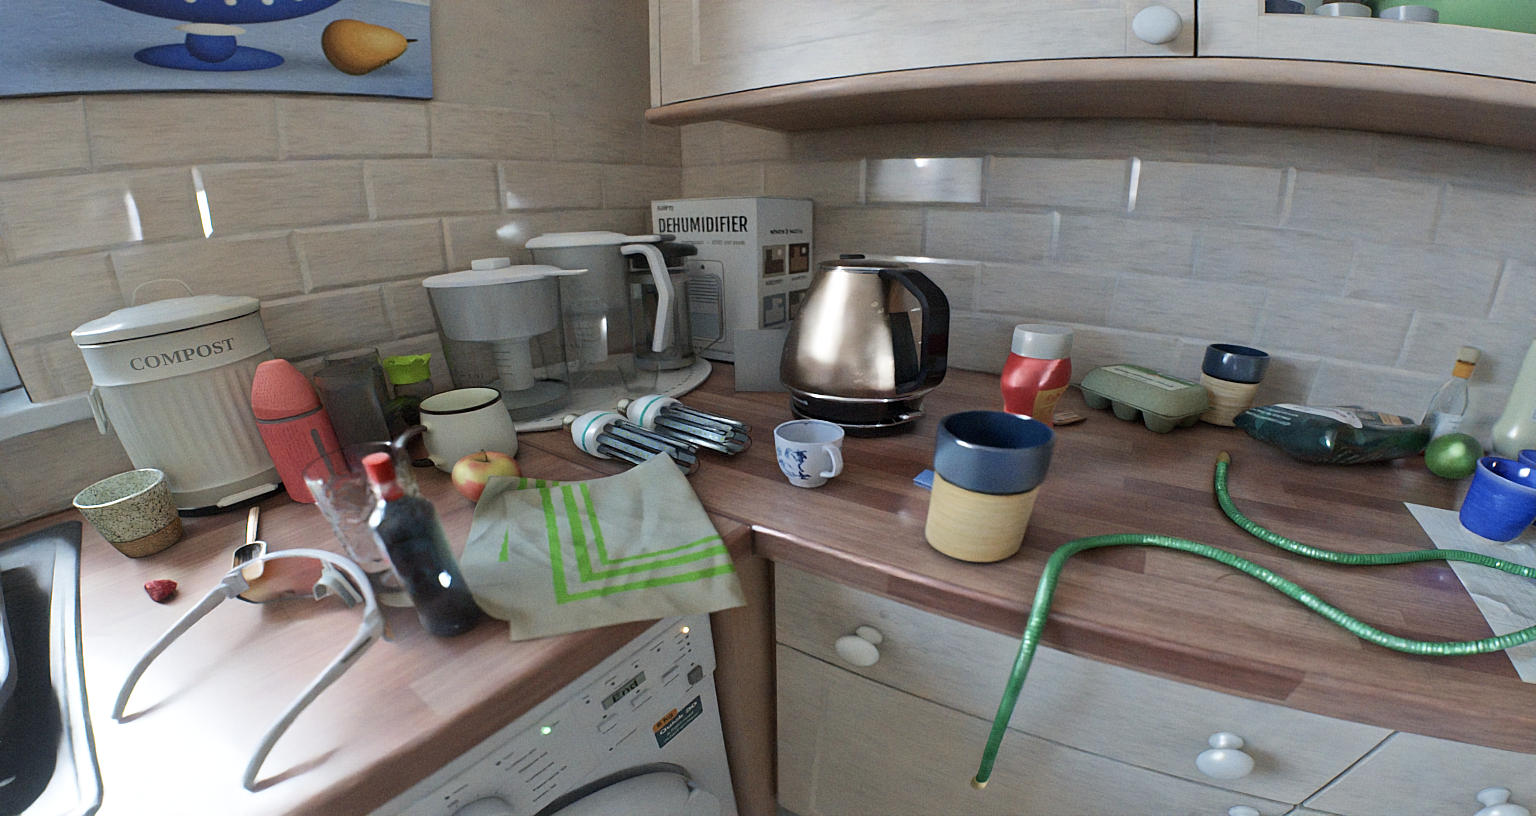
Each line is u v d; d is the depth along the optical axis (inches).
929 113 28.10
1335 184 20.59
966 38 17.80
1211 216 24.68
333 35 19.58
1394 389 21.98
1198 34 13.74
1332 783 10.21
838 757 22.89
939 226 33.17
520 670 11.19
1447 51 9.65
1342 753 9.86
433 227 27.75
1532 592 10.06
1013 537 14.96
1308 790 10.60
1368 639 10.09
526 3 27.30
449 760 9.51
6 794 4.76
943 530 15.49
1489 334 18.31
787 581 19.11
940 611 14.84
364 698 9.75
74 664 8.45
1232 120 21.87
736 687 21.06
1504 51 8.59
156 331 13.88
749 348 30.48
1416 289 19.96
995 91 18.99
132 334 13.38
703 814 19.37
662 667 17.26
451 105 26.17
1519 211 15.70
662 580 14.77
